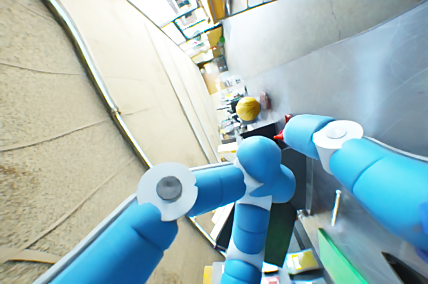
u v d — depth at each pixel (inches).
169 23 146.33
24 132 22.85
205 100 329.29
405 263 4.47
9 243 18.69
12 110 22.32
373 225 5.17
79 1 44.25
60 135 30.08
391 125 3.60
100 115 46.72
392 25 2.90
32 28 29.07
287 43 58.08
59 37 34.15
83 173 34.20
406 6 17.99
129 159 55.36
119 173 47.92
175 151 99.53
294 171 12.97
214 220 11.59
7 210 19.08
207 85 438.49
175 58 181.30
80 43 38.86
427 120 2.86
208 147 203.44
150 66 100.46
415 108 2.96
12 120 21.97
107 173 42.82
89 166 36.94
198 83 310.30
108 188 41.10
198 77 341.11
